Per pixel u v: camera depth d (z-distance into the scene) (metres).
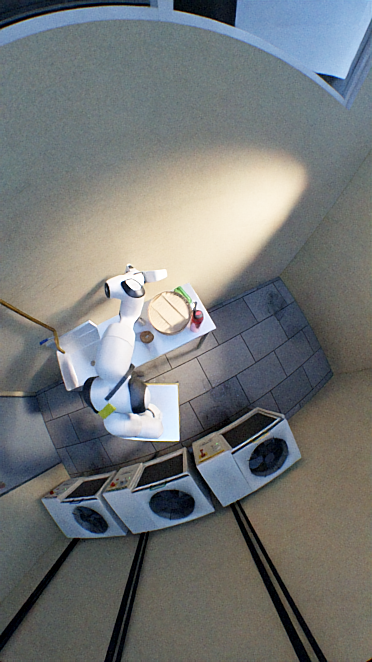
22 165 0.180
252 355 1.929
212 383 1.829
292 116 0.252
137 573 0.285
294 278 2.016
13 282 0.462
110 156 0.305
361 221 0.782
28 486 0.735
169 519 0.714
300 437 1.186
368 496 0.242
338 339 1.610
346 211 0.870
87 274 0.709
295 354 1.931
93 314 1.024
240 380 1.839
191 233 0.808
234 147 0.397
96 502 0.731
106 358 0.422
